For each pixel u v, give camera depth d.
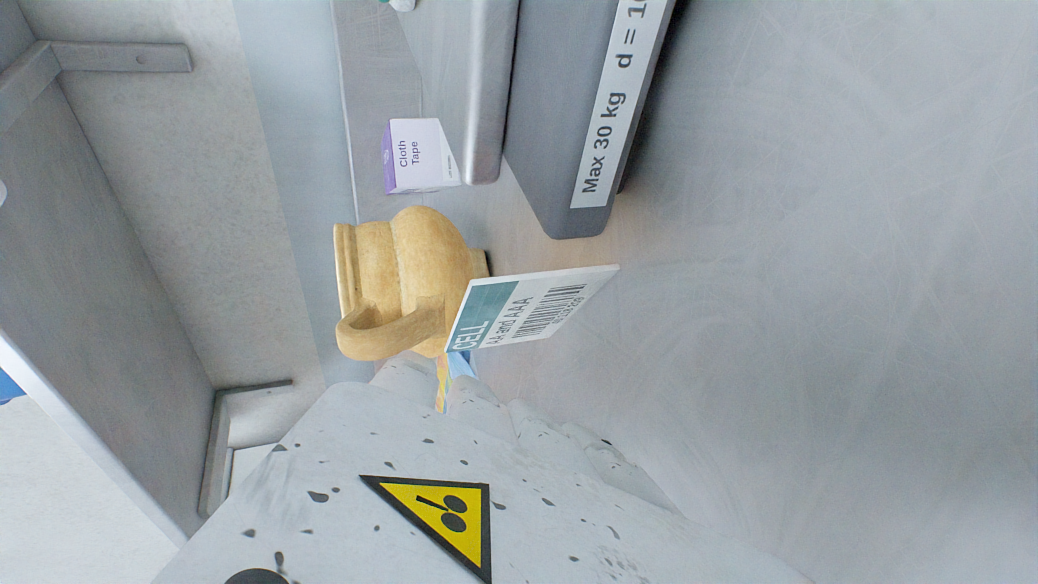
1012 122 0.066
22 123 0.414
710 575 0.061
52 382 0.414
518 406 0.151
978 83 0.069
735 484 0.127
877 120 0.083
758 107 0.106
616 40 0.115
